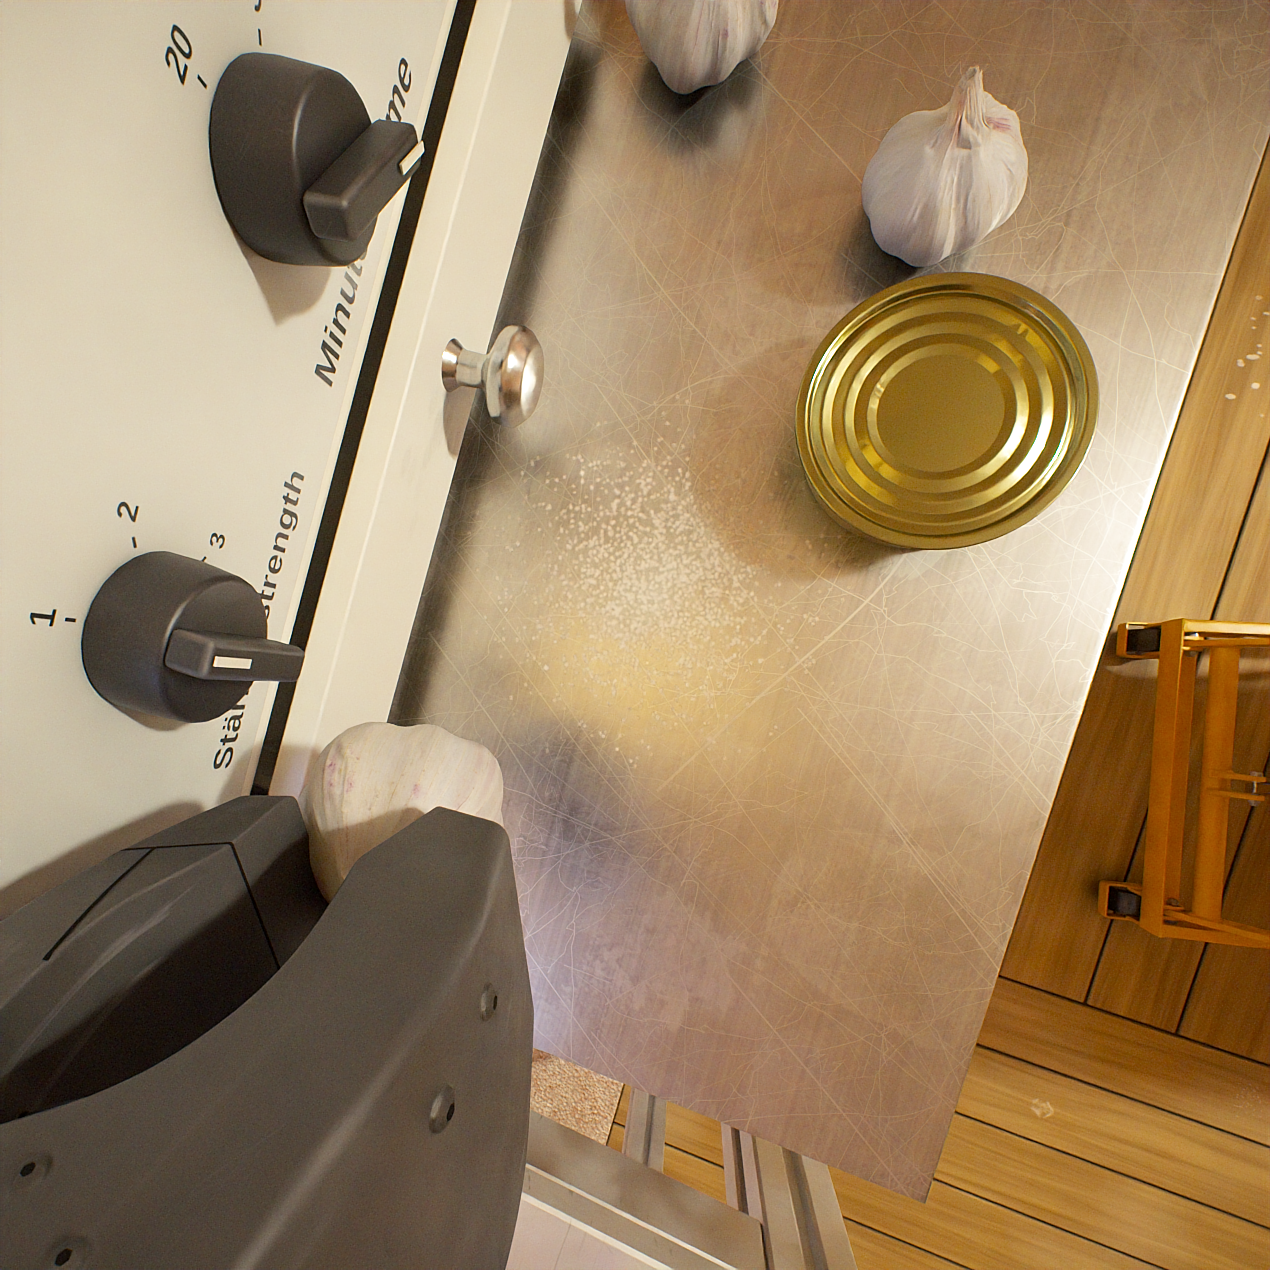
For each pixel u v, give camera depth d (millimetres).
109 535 145
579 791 285
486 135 225
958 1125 1076
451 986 97
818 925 266
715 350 275
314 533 218
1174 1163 1018
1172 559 1022
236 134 139
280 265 170
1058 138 251
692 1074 275
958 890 257
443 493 270
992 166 220
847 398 239
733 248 274
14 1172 75
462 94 218
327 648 227
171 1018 126
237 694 169
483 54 217
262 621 170
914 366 236
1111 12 248
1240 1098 1003
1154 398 245
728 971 273
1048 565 251
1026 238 253
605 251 284
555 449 287
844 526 259
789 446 269
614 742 282
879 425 238
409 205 271
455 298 235
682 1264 259
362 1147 80
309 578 279
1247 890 1002
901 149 227
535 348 234
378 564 236
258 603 167
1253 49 240
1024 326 228
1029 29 253
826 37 267
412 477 242
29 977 100
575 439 286
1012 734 253
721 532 274
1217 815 866
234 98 138
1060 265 251
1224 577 1013
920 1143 259
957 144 218
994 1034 1066
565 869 286
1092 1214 1039
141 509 151
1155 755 925
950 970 257
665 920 278
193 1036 131
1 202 109
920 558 260
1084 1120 1041
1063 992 1048
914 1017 260
